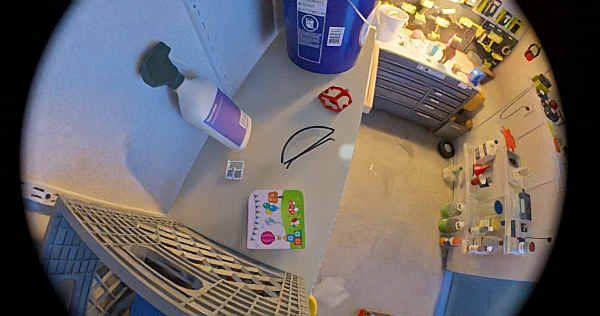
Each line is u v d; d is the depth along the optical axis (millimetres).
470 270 1156
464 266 1245
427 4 1183
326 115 494
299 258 361
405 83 1612
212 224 387
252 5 452
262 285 223
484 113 1520
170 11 240
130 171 282
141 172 309
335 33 409
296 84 539
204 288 149
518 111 1042
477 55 1365
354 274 1516
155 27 229
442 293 1367
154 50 224
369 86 890
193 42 325
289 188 419
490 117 1411
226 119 369
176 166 410
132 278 106
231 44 448
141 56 231
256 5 470
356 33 419
